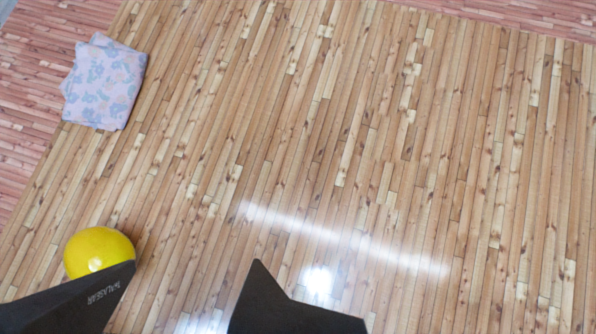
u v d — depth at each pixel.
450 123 0.356
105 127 0.365
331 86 0.376
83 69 0.376
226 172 0.354
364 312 0.309
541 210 0.326
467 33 0.385
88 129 0.377
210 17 0.411
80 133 0.377
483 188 0.335
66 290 0.099
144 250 0.336
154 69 0.395
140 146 0.368
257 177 0.351
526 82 0.364
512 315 0.301
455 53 0.378
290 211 0.339
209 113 0.375
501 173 0.338
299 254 0.327
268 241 0.332
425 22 0.392
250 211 0.341
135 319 0.318
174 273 0.328
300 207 0.339
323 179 0.346
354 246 0.326
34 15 0.428
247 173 0.353
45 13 0.428
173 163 0.360
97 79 0.375
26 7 0.433
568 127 0.347
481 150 0.345
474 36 0.383
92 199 0.354
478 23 0.388
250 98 0.377
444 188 0.337
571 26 0.381
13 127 0.385
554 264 0.311
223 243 0.334
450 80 0.369
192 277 0.326
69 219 0.349
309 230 0.332
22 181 0.365
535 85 0.362
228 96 0.379
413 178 0.341
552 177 0.334
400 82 0.372
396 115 0.361
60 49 0.411
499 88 0.364
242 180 0.351
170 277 0.327
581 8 0.387
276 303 0.090
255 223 0.337
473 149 0.346
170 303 0.321
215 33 0.404
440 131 0.354
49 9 0.430
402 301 0.310
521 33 0.381
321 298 0.314
